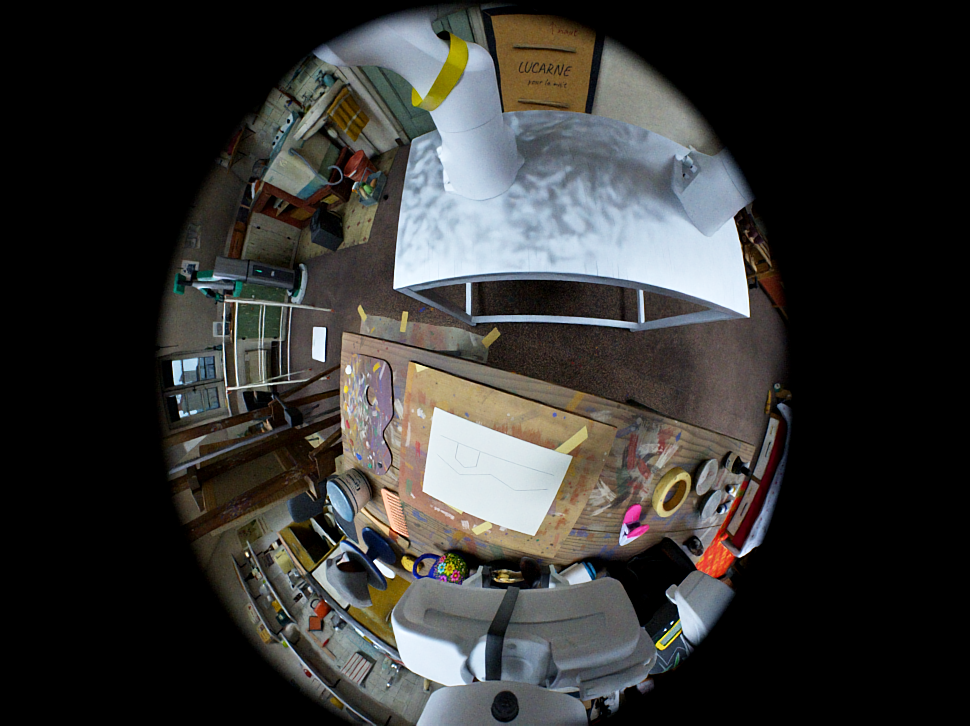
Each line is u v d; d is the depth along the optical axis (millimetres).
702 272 172
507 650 53
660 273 214
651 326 596
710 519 167
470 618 84
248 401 870
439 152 246
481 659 53
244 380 1416
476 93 101
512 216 283
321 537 1439
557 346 944
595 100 368
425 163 309
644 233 212
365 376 367
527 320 848
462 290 1047
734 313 151
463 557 350
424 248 334
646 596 184
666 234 194
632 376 833
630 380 839
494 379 299
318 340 1448
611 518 263
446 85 85
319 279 1416
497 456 302
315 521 1424
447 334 1100
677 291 206
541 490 287
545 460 281
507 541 319
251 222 796
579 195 241
